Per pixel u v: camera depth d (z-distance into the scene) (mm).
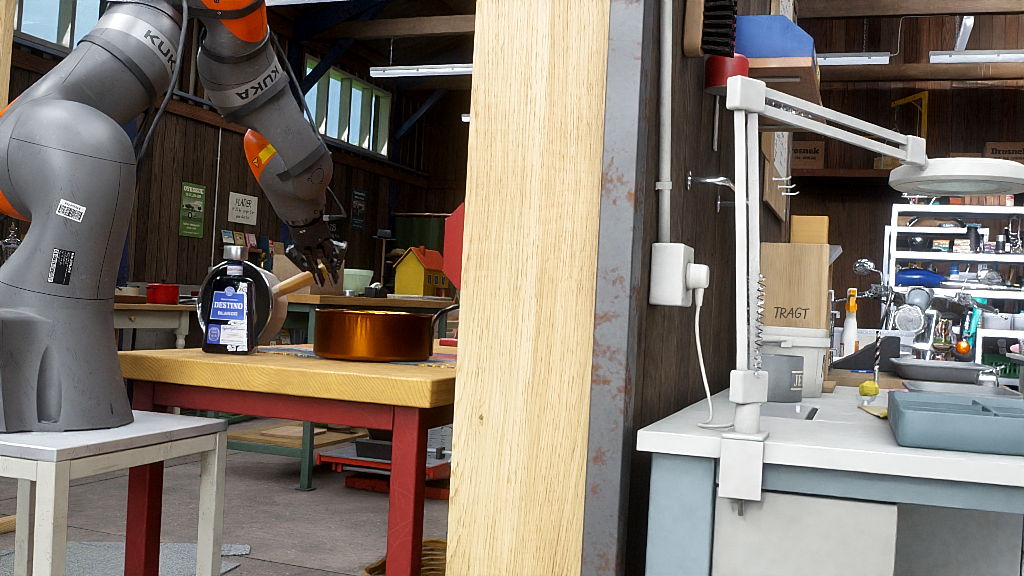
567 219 1310
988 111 12152
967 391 1958
